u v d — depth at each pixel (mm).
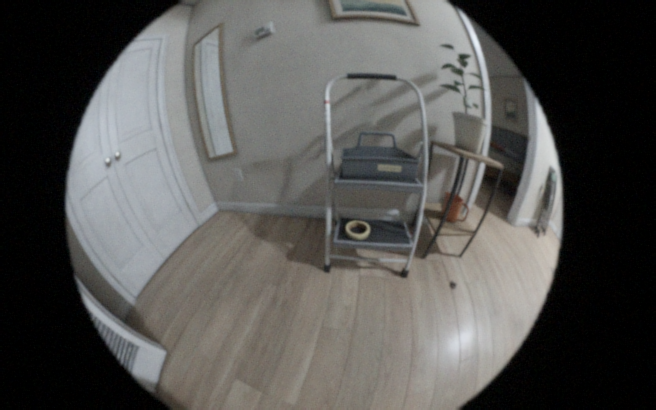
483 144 435
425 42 253
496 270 371
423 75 403
